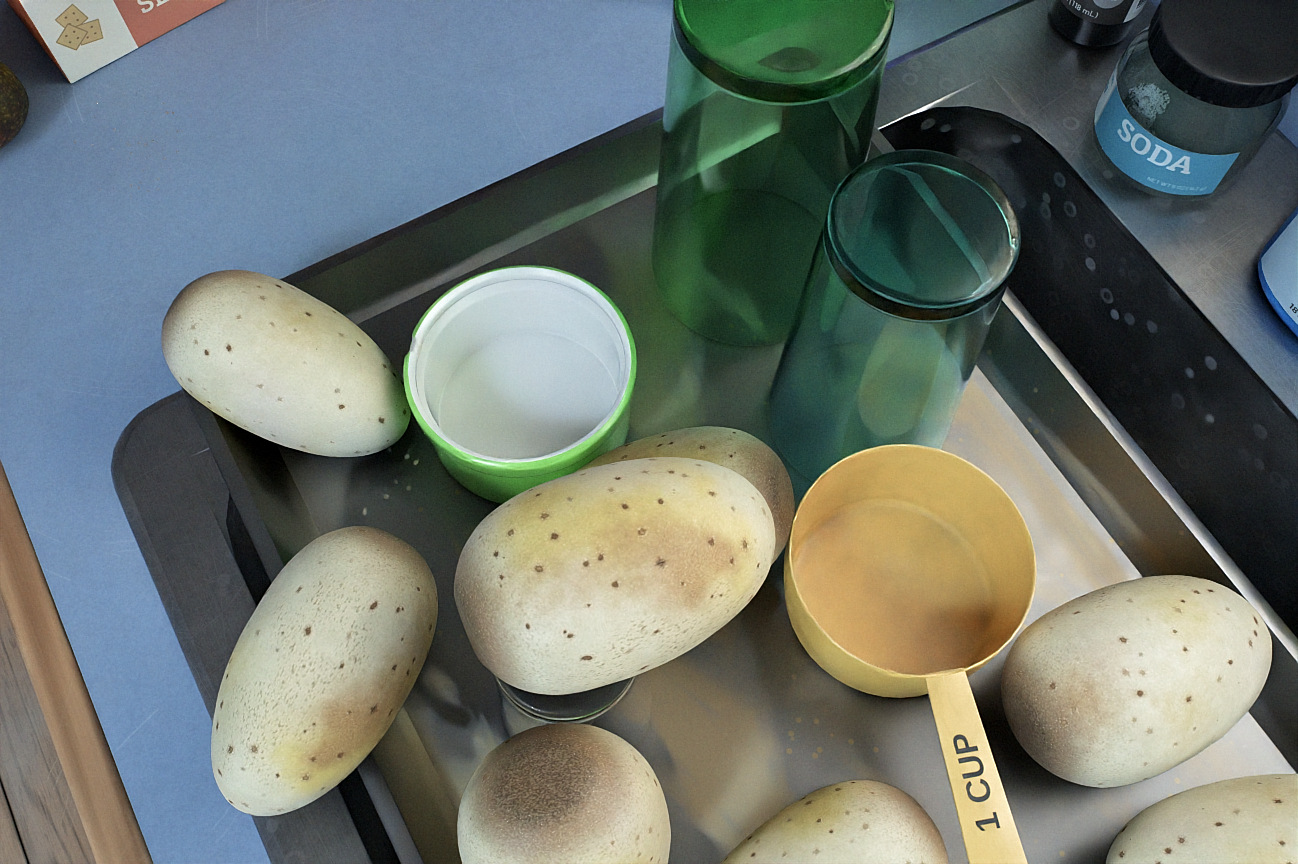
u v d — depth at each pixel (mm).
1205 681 403
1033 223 608
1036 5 606
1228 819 387
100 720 456
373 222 554
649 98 585
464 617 343
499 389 502
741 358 517
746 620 467
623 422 474
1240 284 536
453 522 484
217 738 377
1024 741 420
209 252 546
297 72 591
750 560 351
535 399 500
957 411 506
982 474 441
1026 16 603
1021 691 413
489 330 506
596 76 591
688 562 338
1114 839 433
